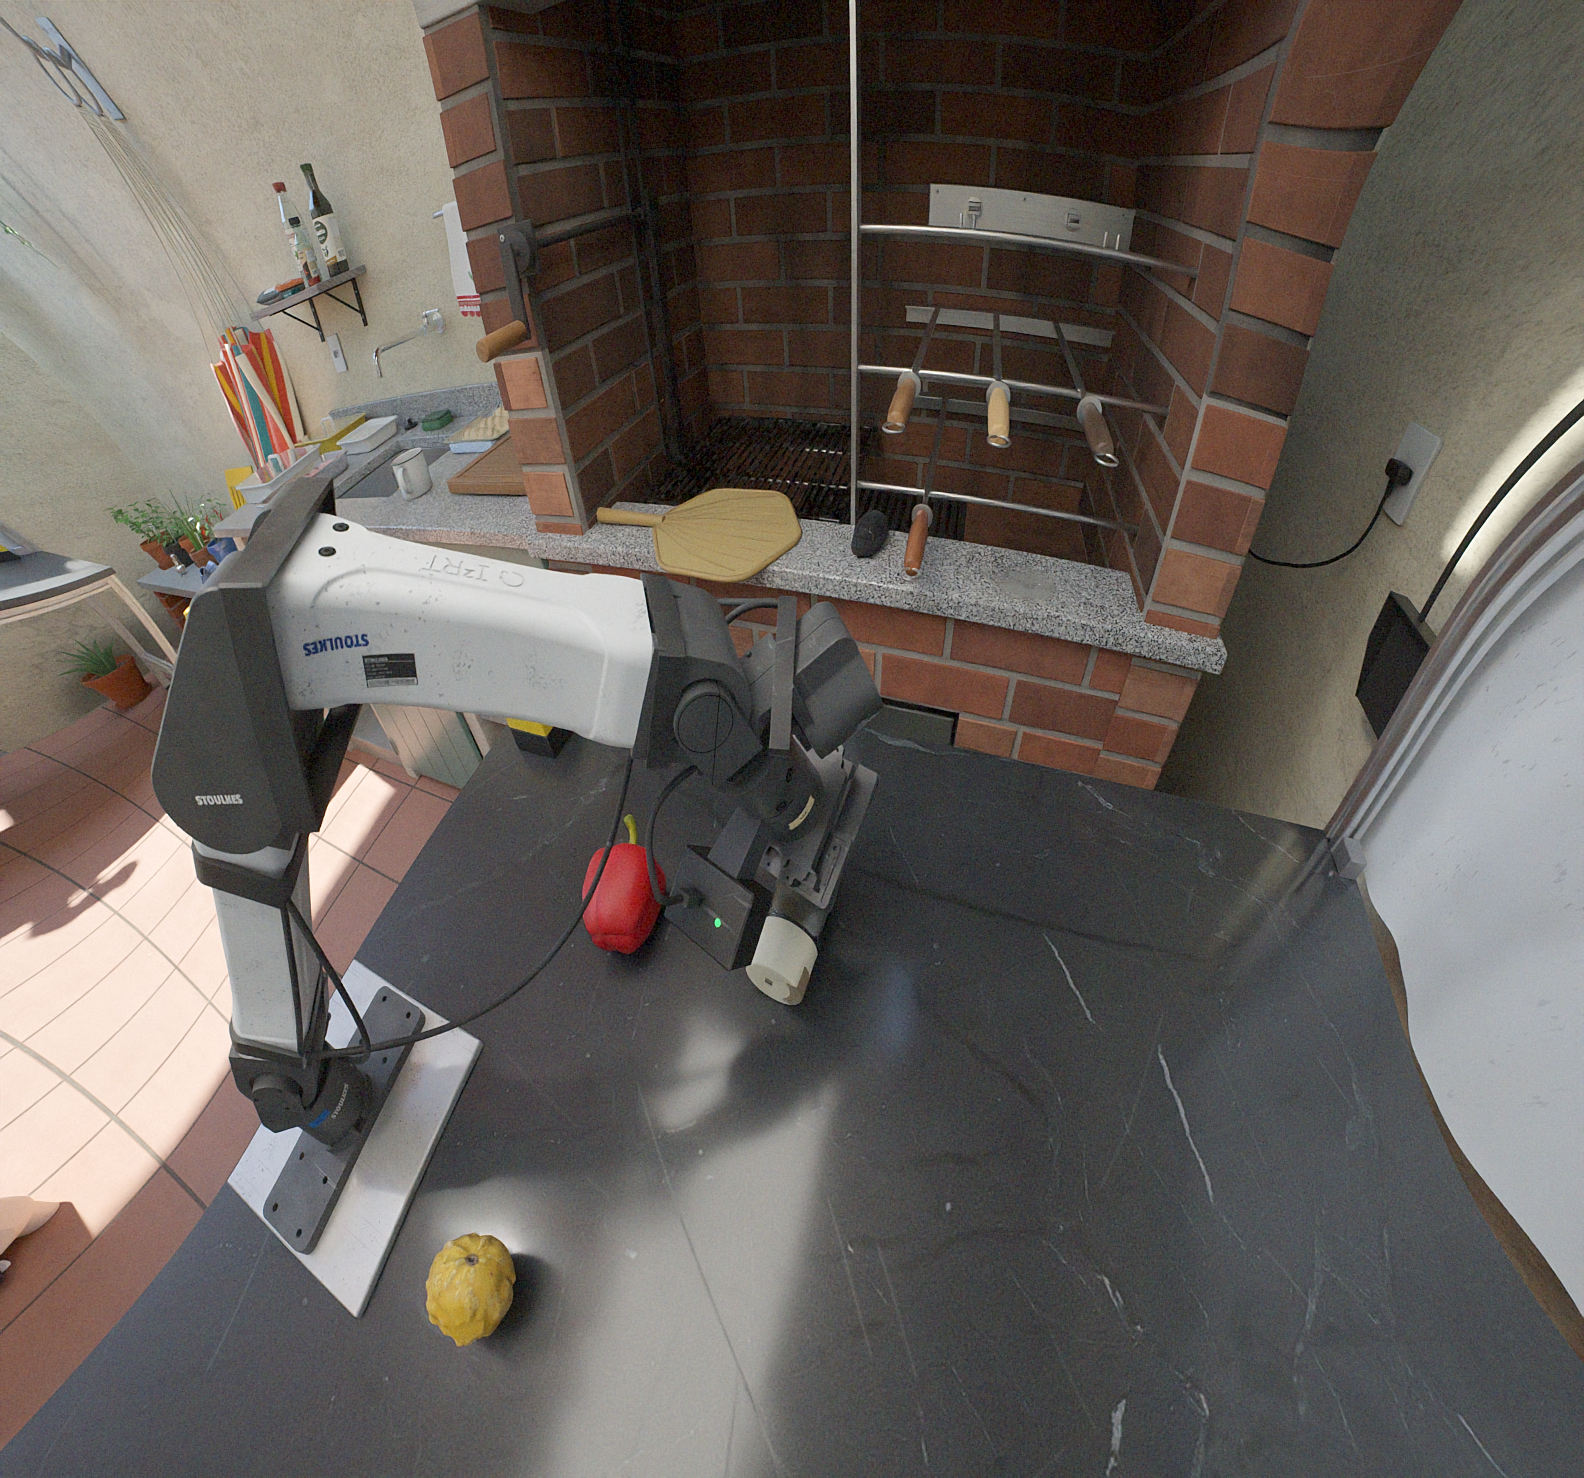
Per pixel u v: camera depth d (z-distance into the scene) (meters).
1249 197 0.406
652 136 0.863
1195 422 0.559
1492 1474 0.255
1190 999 0.463
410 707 1.572
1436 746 0.427
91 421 2.240
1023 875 0.558
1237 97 0.411
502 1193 0.390
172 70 1.156
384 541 0.225
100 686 2.243
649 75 0.808
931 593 0.751
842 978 0.501
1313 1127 0.376
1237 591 1.203
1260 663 1.074
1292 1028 0.431
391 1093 0.424
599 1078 0.450
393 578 0.212
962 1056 0.452
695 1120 0.429
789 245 1.039
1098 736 0.822
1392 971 0.588
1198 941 0.497
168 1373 0.297
